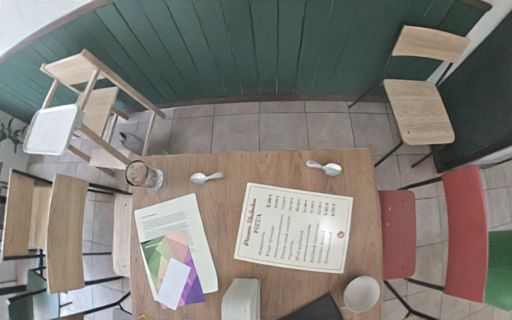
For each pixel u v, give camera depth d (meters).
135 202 0.575
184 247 0.525
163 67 1.095
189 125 1.488
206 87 1.317
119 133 1.164
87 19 0.674
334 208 0.529
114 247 0.818
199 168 0.592
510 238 0.713
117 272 0.781
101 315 1.093
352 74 1.151
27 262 1.231
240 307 0.328
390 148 1.320
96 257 1.236
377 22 0.759
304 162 0.574
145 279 0.504
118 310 0.723
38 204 0.917
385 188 1.243
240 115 1.478
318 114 1.436
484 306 0.854
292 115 1.447
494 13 0.498
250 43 0.958
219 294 0.484
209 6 0.736
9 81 0.890
